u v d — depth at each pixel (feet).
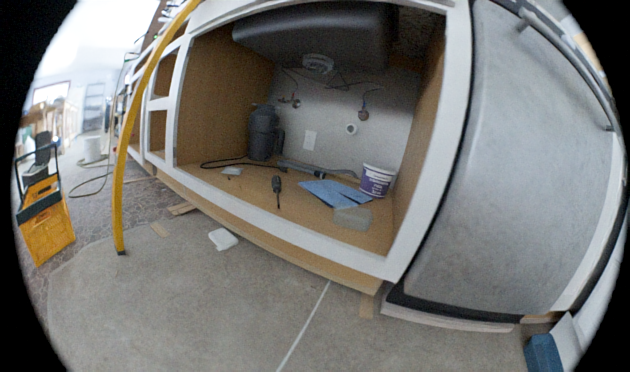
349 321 1.234
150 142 2.294
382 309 1.321
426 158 0.880
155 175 2.744
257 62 2.550
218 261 1.523
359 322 1.232
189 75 1.578
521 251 0.577
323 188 2.226
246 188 1.807
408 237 1.006
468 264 0.750
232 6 0.899
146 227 1.507
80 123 5.311
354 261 1.190
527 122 0.433
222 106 2.340
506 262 0.636
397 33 1.566
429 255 0.840
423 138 1.350
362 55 1.476
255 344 0.889
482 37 0.411
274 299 1.315
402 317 1.265
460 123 0.727
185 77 1.540
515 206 0.570
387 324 1.222
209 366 0.610
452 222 0.748
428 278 0.865
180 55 1.362
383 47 1.269
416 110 2.158
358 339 1.071
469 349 0.823
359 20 0.917
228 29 1.670
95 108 7.376
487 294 0.718
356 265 1.193
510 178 0.560
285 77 3.122
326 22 1.011
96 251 0.780
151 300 0.822
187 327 0.799
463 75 0.631
